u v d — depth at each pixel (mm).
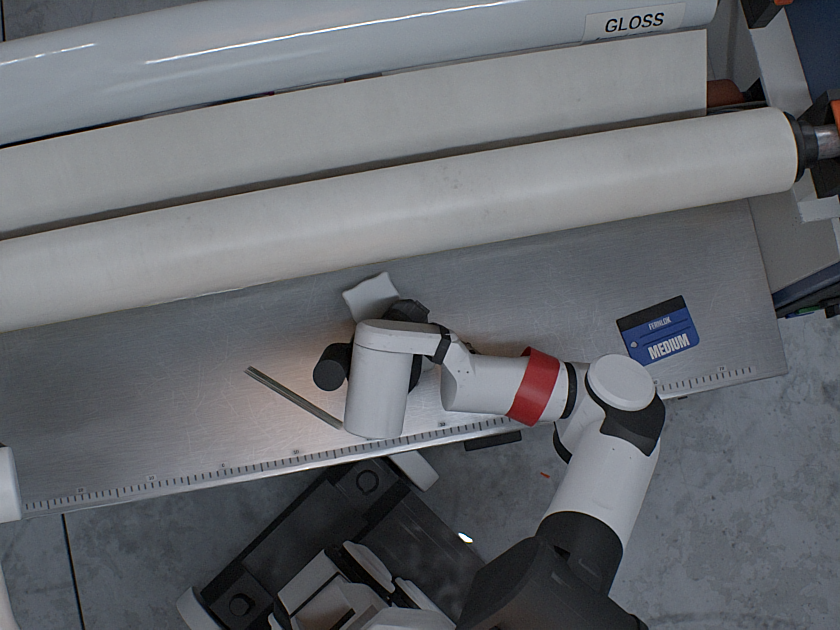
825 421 2371
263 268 1044
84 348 1424
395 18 1127
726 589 2301
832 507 2340
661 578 2298
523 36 1165
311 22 1119
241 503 2281
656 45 1225
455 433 1430
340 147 1232
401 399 1131
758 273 1486
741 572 2308
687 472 2338
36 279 1013
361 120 1218
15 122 1115
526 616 941
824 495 2344
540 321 1460
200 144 1201
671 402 2360
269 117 1198
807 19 1226
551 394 1160
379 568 1646
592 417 1150
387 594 1657
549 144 1074
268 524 2277
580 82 1236
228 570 2078
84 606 2228
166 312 1437
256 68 1130
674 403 2360
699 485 2334
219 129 1195
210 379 1426
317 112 1204
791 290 1439
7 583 2227
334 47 1131
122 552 2251
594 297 1469
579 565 978
